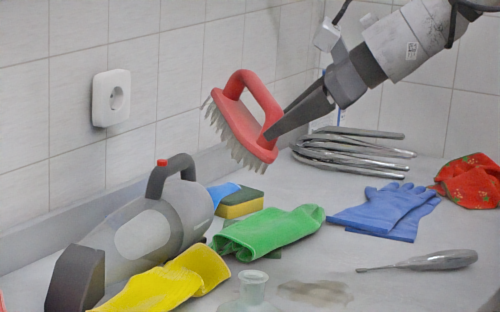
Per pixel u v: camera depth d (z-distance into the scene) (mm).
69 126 1680
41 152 1636
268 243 1676
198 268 1577
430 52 1308
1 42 1500
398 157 2094
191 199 1652
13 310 1478
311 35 2335
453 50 2213
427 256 1664
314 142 2268
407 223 1861
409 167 2111
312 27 2330
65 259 1467
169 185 1665
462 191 2001
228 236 1667
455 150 2275
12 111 1556
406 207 1922
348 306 1534
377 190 2049
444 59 2228
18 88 1555
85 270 1447
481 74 2197
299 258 1702
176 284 1480
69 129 1682
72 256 1469
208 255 1596
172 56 1883
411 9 1298
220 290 1570
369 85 1337
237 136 1397
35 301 1509
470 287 1617
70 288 1452
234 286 1586
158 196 1607
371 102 2342
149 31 1803
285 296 1559
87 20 1653
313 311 1513
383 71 1325
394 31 1299
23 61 1550
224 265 1602
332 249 1745
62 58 1624
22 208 1630
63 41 1616
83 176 1744
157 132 1902
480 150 2247
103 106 1699
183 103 1953
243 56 2100
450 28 1272
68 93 1657
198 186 1693
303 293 1570
